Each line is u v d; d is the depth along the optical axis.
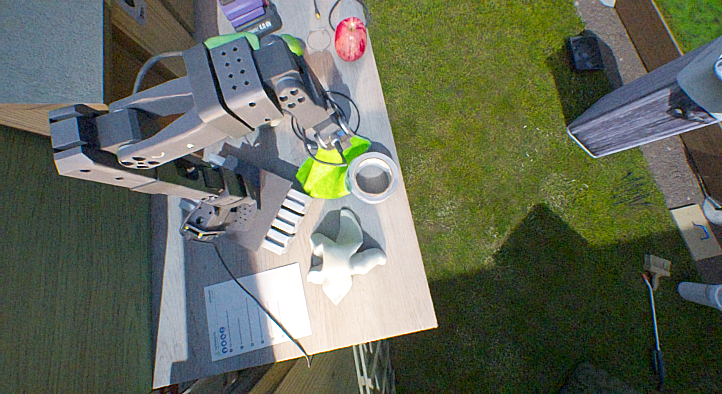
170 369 0.372
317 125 0.205
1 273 0.237
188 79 0.143
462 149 1.360
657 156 1.355
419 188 1.310
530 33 1.526
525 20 1.531
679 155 1.356
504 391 1.110
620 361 1.137
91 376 0.293
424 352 1.143
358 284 0.399
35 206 0.272
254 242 0.367
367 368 0.721
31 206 0.268
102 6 0.265
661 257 1.238
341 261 0.328
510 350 1.146
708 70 0.828
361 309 0.391
